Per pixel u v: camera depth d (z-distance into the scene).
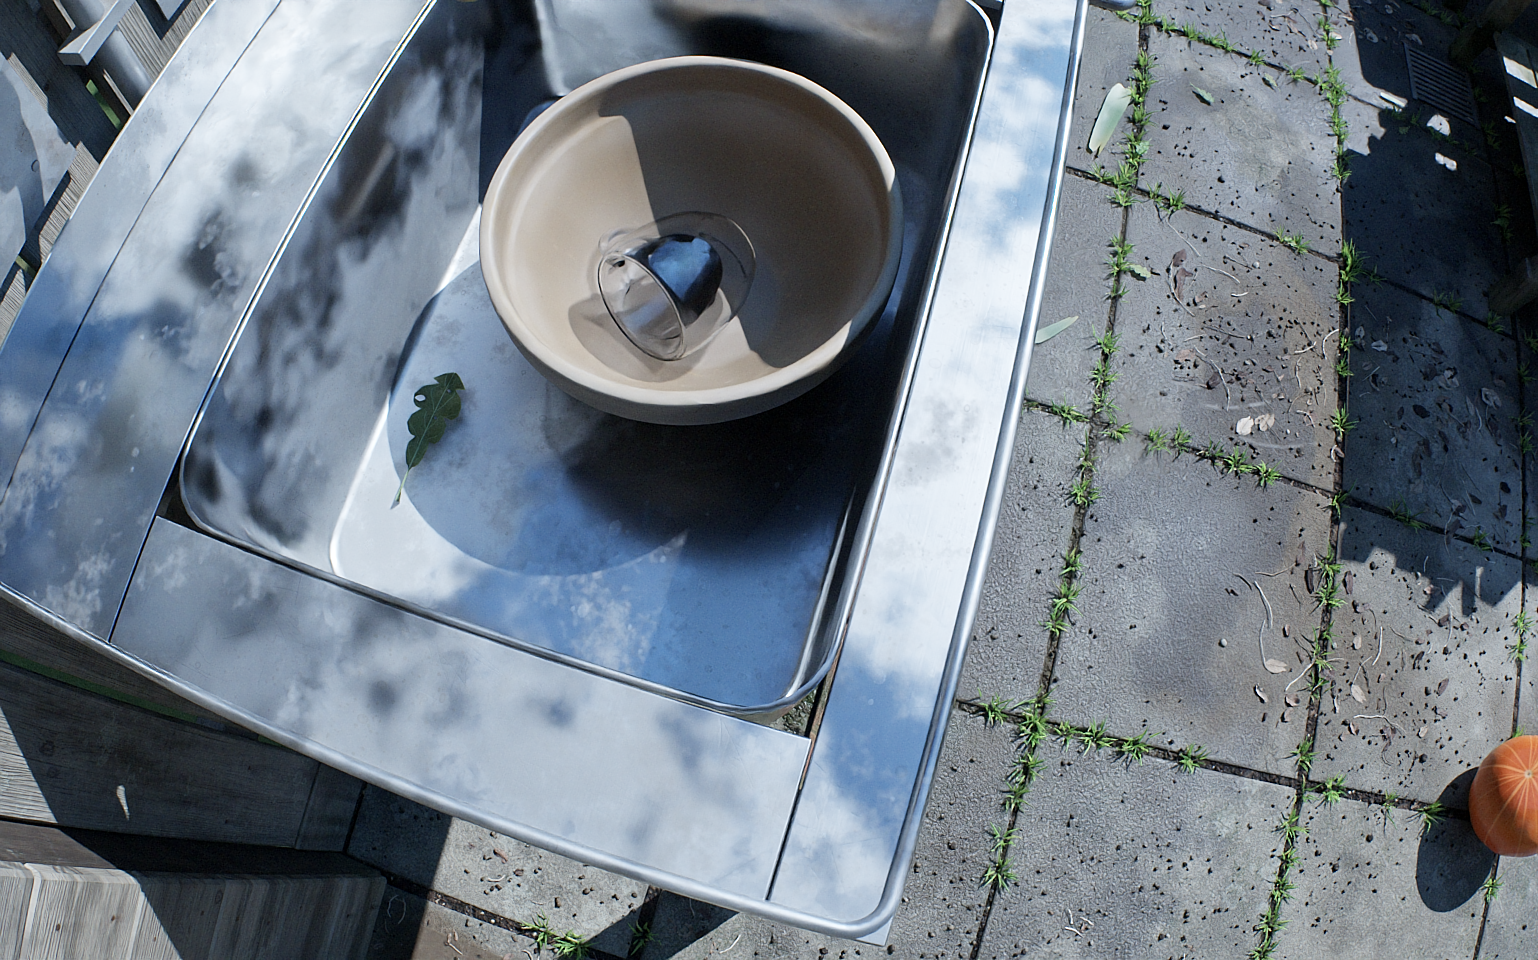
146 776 0.783
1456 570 1.410
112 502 0.511
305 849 1.147
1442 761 1.303
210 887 0.769
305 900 0.979
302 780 1.116
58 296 0.523
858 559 0.505
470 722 0.475
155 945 0.680
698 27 0.740
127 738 0.747
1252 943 1.222
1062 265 1.585
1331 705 1.339
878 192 0.682
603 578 0.702
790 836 0.459
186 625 0.488
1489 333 1.568
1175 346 1.539
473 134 0.761
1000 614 1.391
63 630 0.480
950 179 0.631
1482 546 1.422
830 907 0.447
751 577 0.703
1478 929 1.202
